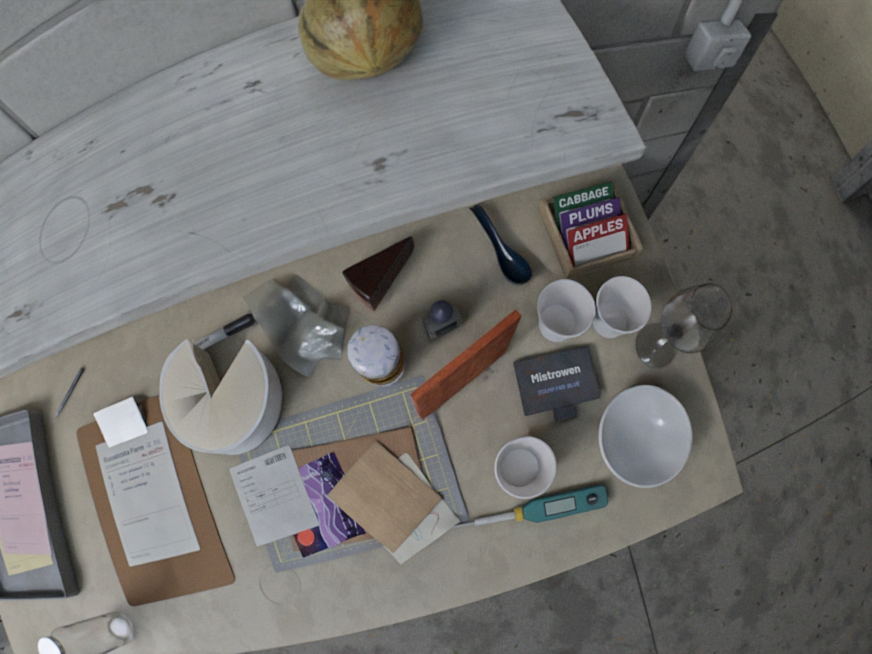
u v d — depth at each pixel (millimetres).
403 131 436
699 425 842
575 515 823
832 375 1719
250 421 790
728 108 1969
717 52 648
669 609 1585
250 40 468
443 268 915
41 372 908
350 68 402
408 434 853
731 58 668
